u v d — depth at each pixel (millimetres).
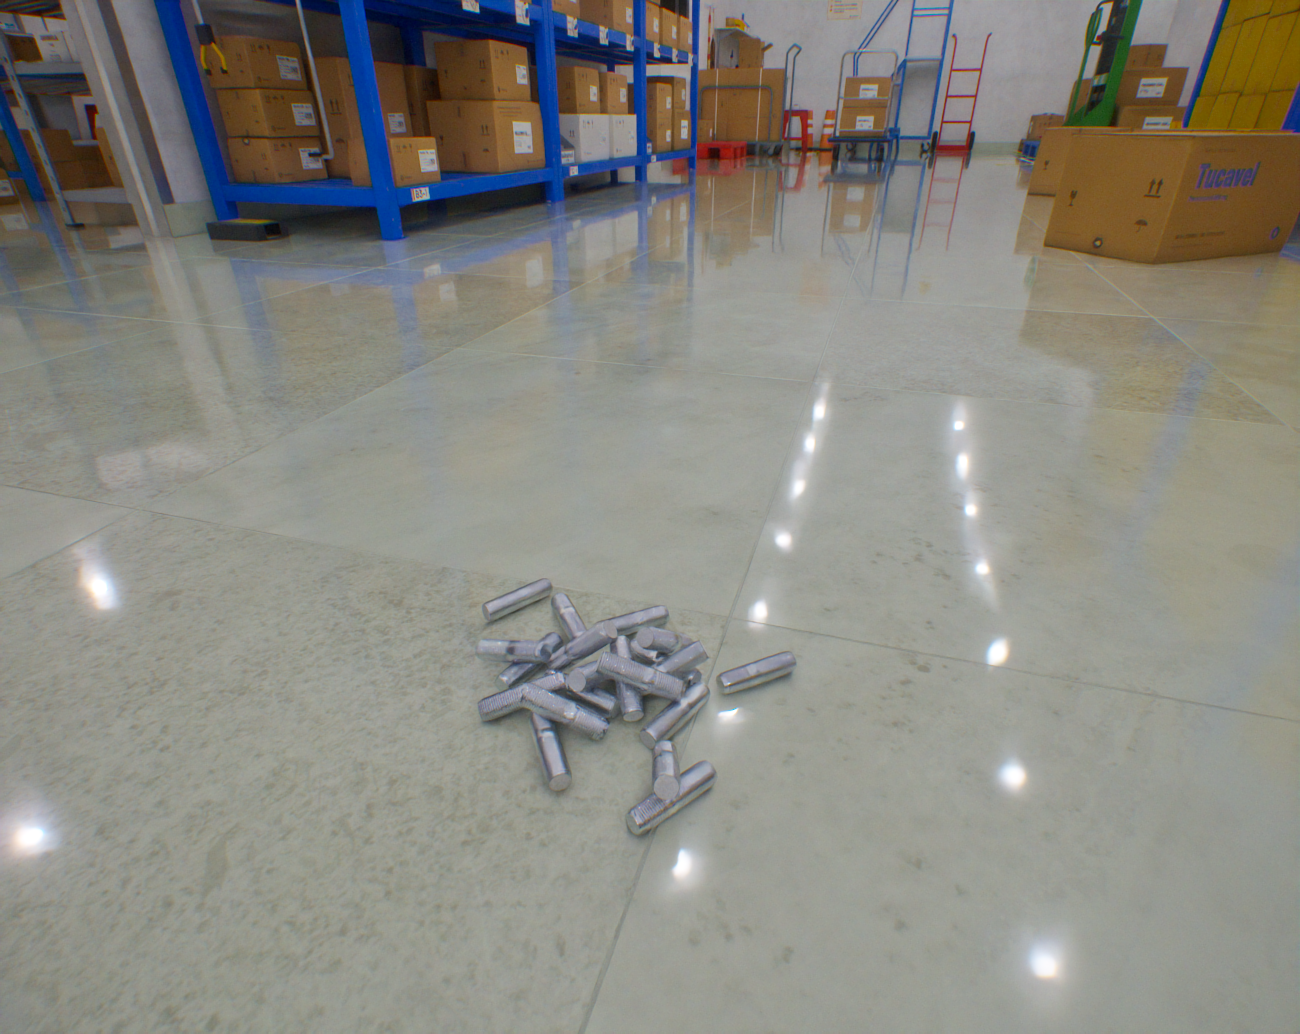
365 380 1053
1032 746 438
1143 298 1542
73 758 429
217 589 584
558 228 2529
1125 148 1904
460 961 326
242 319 1373
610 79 3831
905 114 9106
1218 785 413
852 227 2559
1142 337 1265
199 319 1373
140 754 432
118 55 2078
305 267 1857
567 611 532
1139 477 769
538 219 2757
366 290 1607
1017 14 8317
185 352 1178
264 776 418
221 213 2399
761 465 795
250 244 2199
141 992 314
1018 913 346
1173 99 6346
